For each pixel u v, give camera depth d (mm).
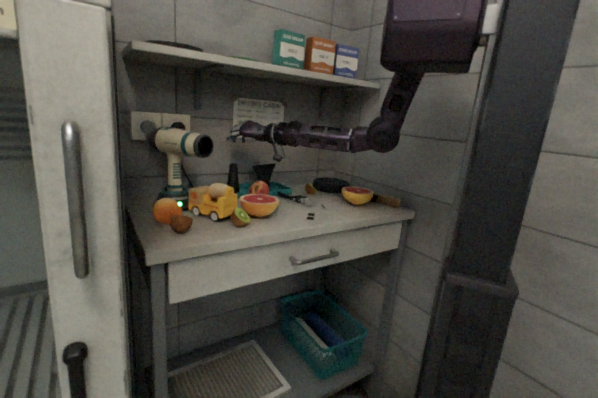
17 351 714
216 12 1027
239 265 769
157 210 760
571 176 753
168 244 675
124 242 421
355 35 1304
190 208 864
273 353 1283
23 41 305
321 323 1381
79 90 338
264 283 1405
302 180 1382
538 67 445
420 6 521
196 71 1030
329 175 1460
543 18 434
